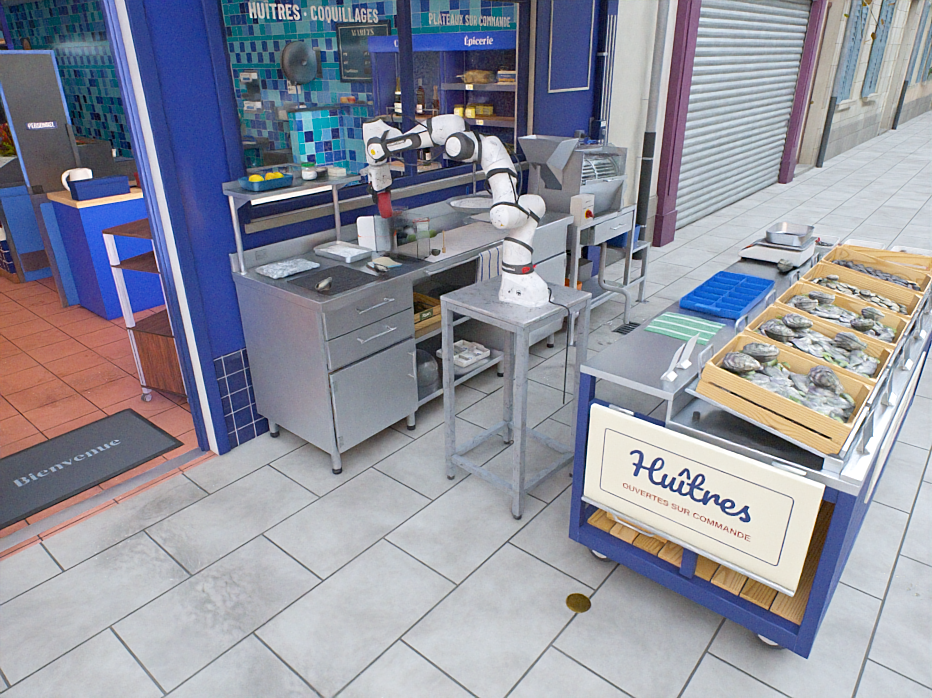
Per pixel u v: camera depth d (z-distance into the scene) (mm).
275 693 1933
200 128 2614
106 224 4543
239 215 2832
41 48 9123
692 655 2036
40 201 4669
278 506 2740
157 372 3481
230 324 2960
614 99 5097
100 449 3149
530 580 2336
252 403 3172
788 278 2734
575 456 2141
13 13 9363
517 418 2442
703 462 1781
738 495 1744
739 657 2027
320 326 2588
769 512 1700
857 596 2247
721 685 1938
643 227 5814
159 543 2540
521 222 2360
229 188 2741
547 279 3817
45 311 4919
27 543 2550
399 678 1974
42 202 4680
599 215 4568
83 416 3457
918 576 2328
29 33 9224
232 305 2942
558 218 3745
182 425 3358
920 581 2306
